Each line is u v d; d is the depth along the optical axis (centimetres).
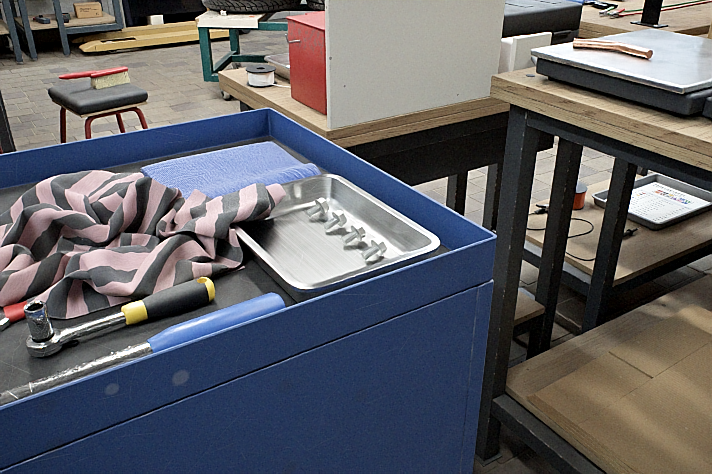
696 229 198.0
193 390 46.5
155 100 391.0
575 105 97.6
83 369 45.3
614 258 168.1
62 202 65.0
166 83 423.9
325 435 56.1
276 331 48.5
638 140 90.2
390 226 64.7
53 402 41.0
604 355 143.6
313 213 69.1
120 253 57.5
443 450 66.7
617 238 165.1
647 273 180.6
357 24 102.7
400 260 56.3
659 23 149.1
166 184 76.7
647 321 160.2
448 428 65.7
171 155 86.2
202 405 47.5
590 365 140.6
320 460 57.0
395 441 61.8
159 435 46.5
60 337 49.7
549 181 285.2
